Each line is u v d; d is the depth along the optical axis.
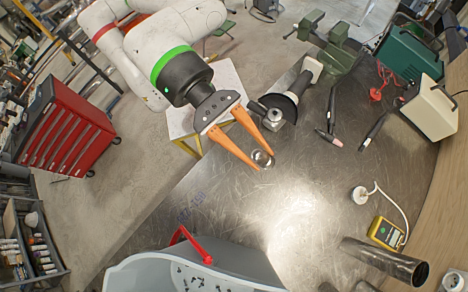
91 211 1.402
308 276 0.401
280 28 2.033
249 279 0.218
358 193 0.445
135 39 0.238
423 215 0.381
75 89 2.126
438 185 0.383
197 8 0.263
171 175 1.473
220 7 0.286
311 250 0.429
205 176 0.539
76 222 1.364
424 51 0.612
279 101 0.505
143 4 0.349
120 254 0.461
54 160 0.988
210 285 0.414
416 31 0.744
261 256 0.386
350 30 1.973
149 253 0.235
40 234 1.169
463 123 0.361
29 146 0.722
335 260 0.407
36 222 1.248
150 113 1.729
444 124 0.382
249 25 2.102
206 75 0.284
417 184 0.442
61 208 1.432
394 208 0.431
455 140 0.382
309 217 0.466
